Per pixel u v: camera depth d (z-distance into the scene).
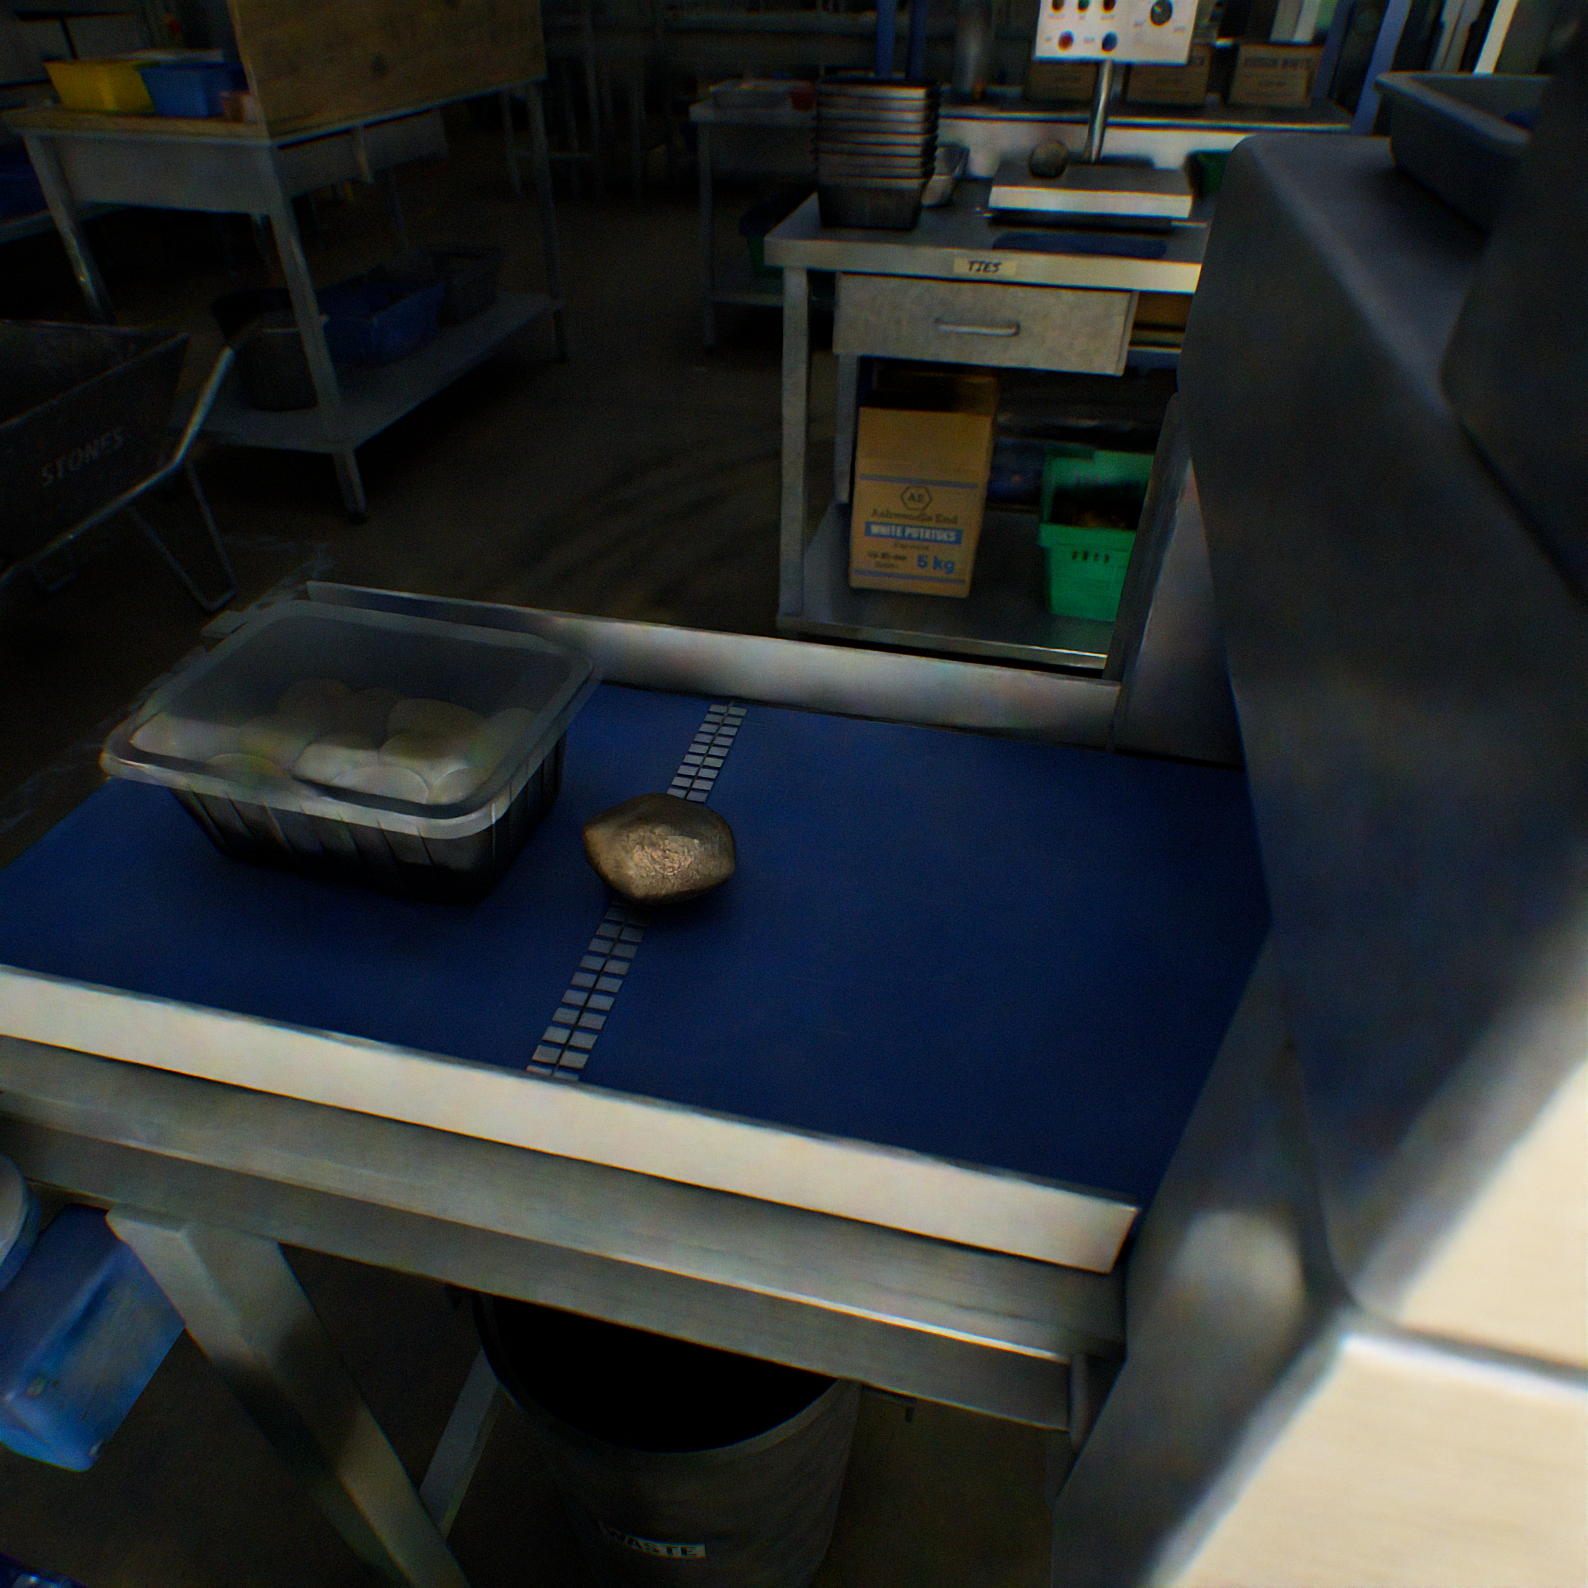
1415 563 0.199
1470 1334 0.180
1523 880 0.144
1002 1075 0.435
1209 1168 0.288
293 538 2.748
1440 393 0.218
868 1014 0.459
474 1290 0.725
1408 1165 0.167
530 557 2.676
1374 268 0.295
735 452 3.233
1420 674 0.189
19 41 3.768
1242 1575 0.260
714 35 5.710
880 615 2.057
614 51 5.860
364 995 0.465
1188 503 0.519
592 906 0.509
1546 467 0.156
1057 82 2.150
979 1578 1.018
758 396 3.628
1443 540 0.188
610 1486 0.710
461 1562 1.025
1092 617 2.053
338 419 2.645
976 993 0.469
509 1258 0.459
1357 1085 0.189
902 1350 0.431
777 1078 0.433
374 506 2.906
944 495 1.984
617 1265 0.457
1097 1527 0.335
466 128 8.346
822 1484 0.815
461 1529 1.046
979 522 2.233
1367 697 0.213
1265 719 0.286
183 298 4.527
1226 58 3.903
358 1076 0.406
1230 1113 0.276
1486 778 0.159
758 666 0.635
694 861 0.471
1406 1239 0.171
